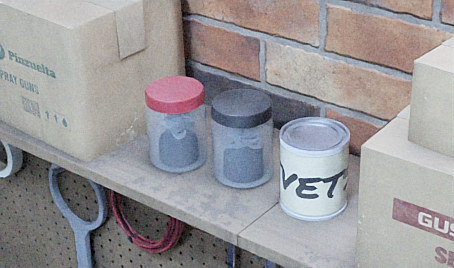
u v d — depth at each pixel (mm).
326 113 1194
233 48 1252
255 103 1095
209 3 1244
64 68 1136
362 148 881
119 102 1202
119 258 1625
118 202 1510
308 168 1023
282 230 1045
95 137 1188
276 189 1123
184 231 1465
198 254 1467
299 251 1008
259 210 1083
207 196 1113
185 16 1286
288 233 1039
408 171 857
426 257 891
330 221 1058
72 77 1133
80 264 1661
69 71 1132
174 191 1125
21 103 1246
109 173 1168
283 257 1006
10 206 1801
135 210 1529
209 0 1242
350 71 1138
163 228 1498
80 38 1111
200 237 1444
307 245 1018
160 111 1116
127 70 1195
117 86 1189
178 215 1097
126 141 1237
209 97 1327
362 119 1159
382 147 877
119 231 1587
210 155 1201
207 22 1263
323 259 994
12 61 1216
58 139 1218
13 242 1859
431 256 886
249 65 1247
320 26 1138
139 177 1157
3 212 1831
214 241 1425
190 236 1460
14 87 1241
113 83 1182
